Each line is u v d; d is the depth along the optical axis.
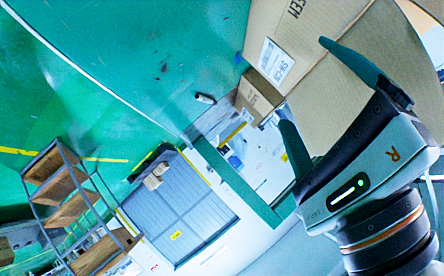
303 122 0.318
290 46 0.229
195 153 4.132
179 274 3.606
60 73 0.632
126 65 0.157
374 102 0.072
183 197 4.226
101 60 0.125
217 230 4.127
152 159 3.277
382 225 0.057
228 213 4.223
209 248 3.785
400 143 0.056
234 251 3.803
